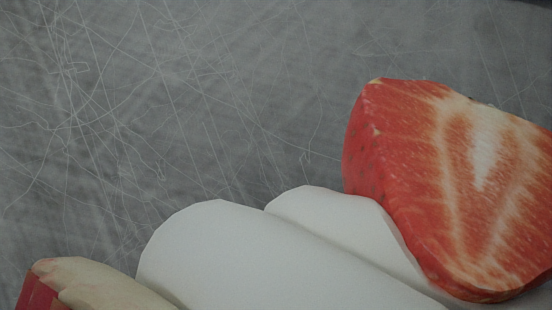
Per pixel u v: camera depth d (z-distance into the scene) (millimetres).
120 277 121
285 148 320
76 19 317
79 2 318
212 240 120
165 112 317
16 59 314
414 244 119
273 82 322
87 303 115
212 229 121
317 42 325
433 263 117
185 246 122
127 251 312
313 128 322
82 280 119
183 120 318
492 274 118
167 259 123
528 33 333
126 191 314
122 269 311
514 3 334
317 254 116
